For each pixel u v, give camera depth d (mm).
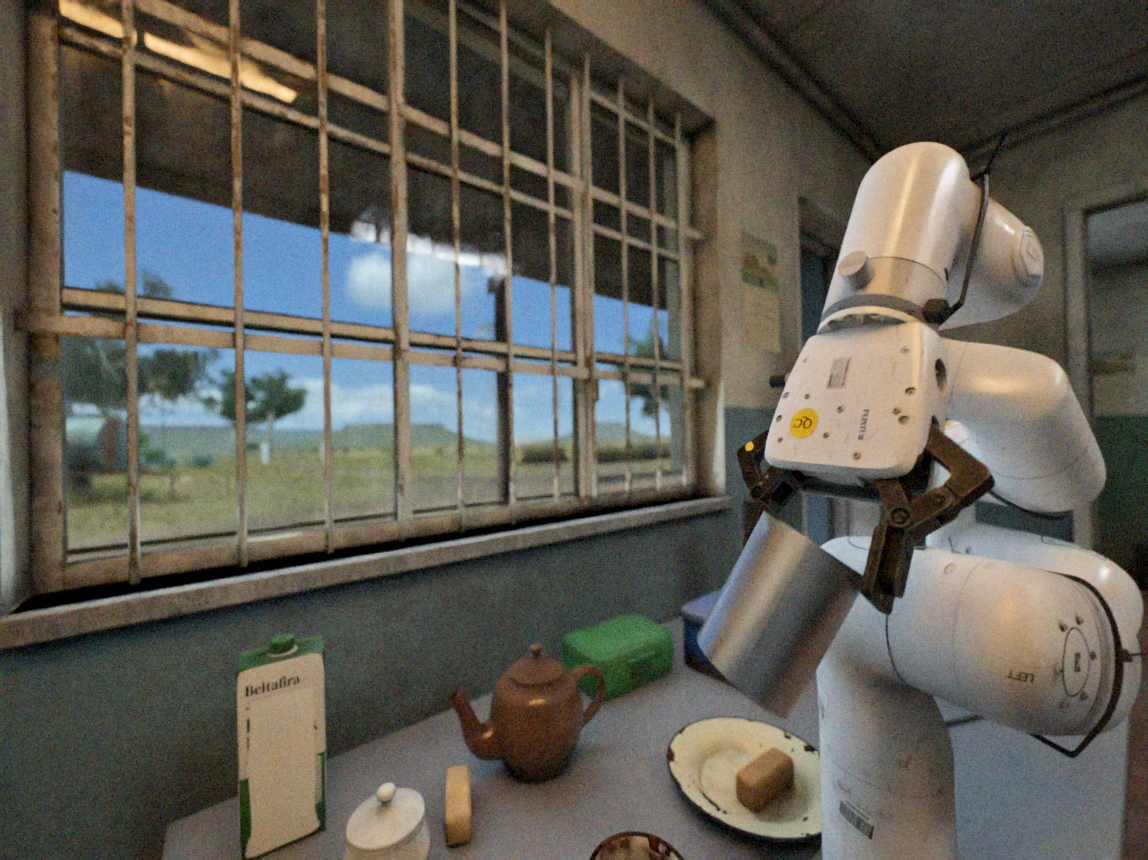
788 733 673
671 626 1135
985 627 288
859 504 2325
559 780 629
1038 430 419
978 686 291
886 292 311
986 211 337
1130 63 1774
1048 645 273
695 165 1519
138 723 602
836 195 2012
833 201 1991
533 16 1082
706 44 1427
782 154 1716
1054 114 2039
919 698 369
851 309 321
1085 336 1999
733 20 1487
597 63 1222
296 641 589
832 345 336
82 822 569
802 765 620
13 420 570
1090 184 1982
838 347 331
